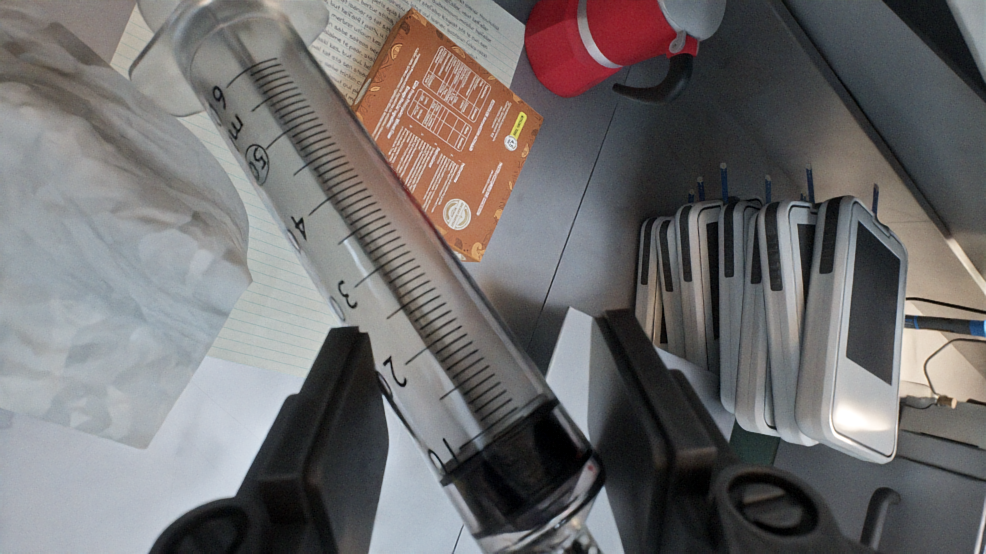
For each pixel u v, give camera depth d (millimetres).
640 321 512
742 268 435
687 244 457
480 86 373
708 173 576
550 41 413
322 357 86
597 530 380
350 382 81
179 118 307
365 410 89
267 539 60
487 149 379
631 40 364
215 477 331
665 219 488
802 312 382
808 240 396
